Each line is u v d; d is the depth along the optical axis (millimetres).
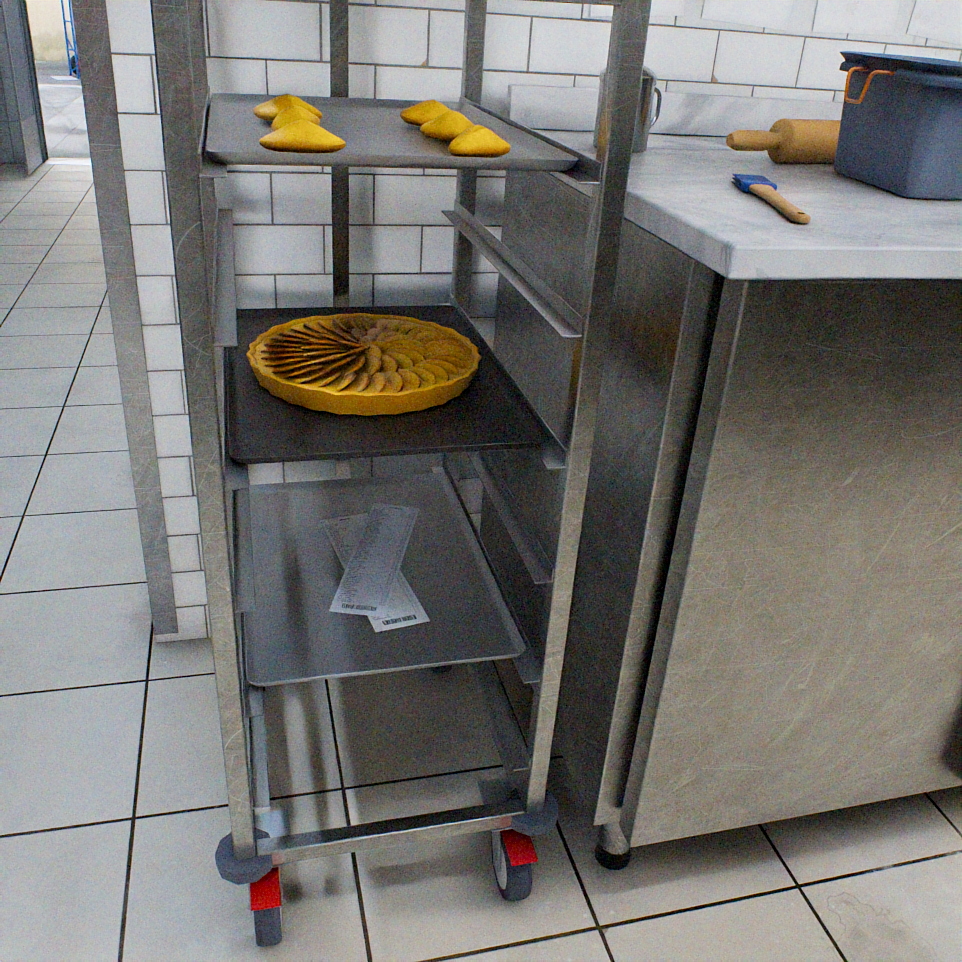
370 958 1113
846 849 1307
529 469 1325
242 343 1157
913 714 1132
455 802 1341
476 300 1460
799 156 1160
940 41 1447
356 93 1268
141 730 1427
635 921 1183
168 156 679
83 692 1494
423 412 1001
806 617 996
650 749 1038
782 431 863
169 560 1542
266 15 1193
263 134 892
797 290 793
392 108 1163
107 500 2045
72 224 4265
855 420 880
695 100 1353
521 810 1141
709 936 1169
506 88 1315
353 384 991
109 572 1799
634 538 972
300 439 922
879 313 826
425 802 1338
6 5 4865
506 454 1440
